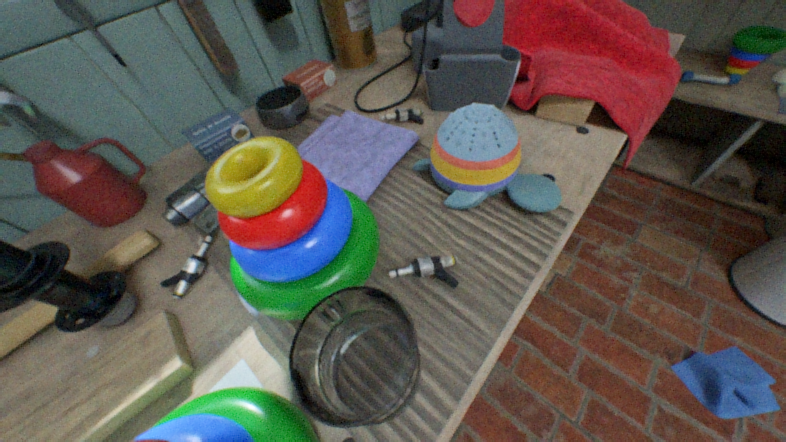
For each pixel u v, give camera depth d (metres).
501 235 0.317
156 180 0.446
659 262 1.171
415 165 0.380
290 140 0.470
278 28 0.534
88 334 0.298
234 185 0.197
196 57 0.461
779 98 1.026
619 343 1.008
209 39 0.407
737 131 1.156
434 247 0.317
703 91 1.098
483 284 0.285
